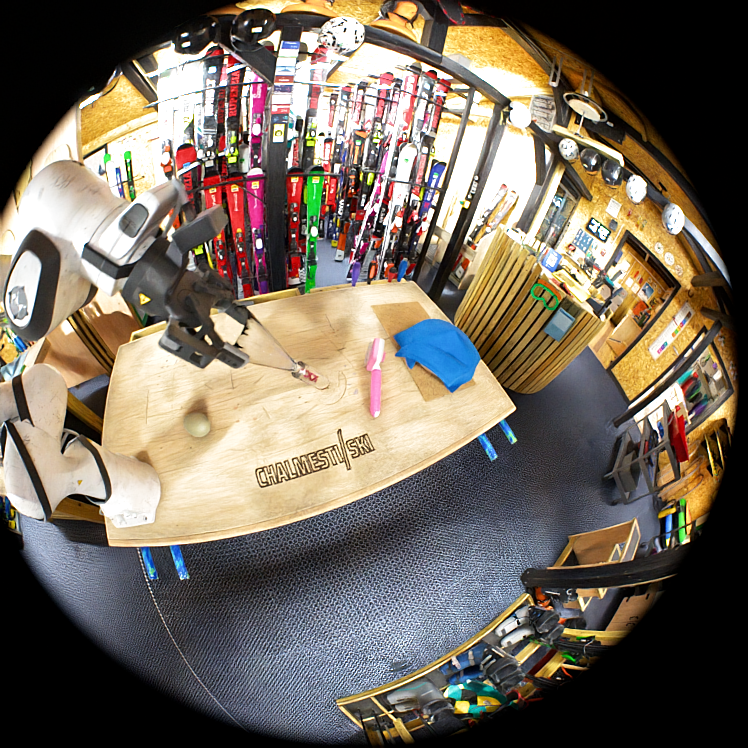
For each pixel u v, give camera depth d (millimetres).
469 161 2171
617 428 1707
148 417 469
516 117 695
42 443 91
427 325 669
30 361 308
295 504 431
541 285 1090
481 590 816
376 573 915
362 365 682
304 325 749
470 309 1805
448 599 798
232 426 513
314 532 1038
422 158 1137
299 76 554
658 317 1277
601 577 304
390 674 441
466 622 675
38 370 113
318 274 2437
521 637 432
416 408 619
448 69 483
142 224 106
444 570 926
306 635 616
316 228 1331
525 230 1943
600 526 959
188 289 199
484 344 1699
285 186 1020
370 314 825
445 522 1121
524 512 1148
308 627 655
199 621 509
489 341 1645
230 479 436
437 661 480
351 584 859
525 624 510
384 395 631
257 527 384
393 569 931
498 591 797
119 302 942
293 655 503
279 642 554
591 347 2738
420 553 997
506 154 1640
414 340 638
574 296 1080
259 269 1417
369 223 1890
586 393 1984
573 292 1091
